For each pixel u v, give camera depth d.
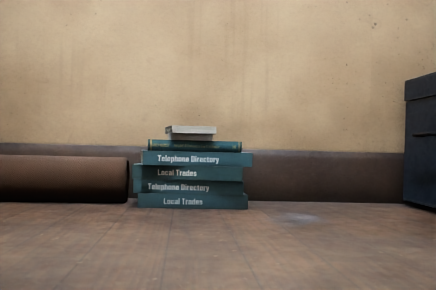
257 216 1.261
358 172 1.668
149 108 1.643
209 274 0.667
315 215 1.311
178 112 1.648
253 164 1.647
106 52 1.632
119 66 1.635
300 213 1.344
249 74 1.661
